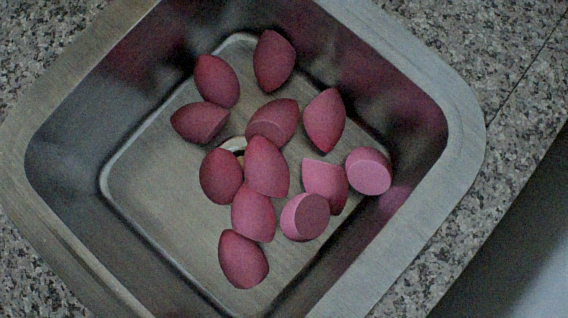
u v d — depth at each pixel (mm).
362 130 417
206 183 375
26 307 265
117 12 297
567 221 337
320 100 381
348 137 416
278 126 378
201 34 386
